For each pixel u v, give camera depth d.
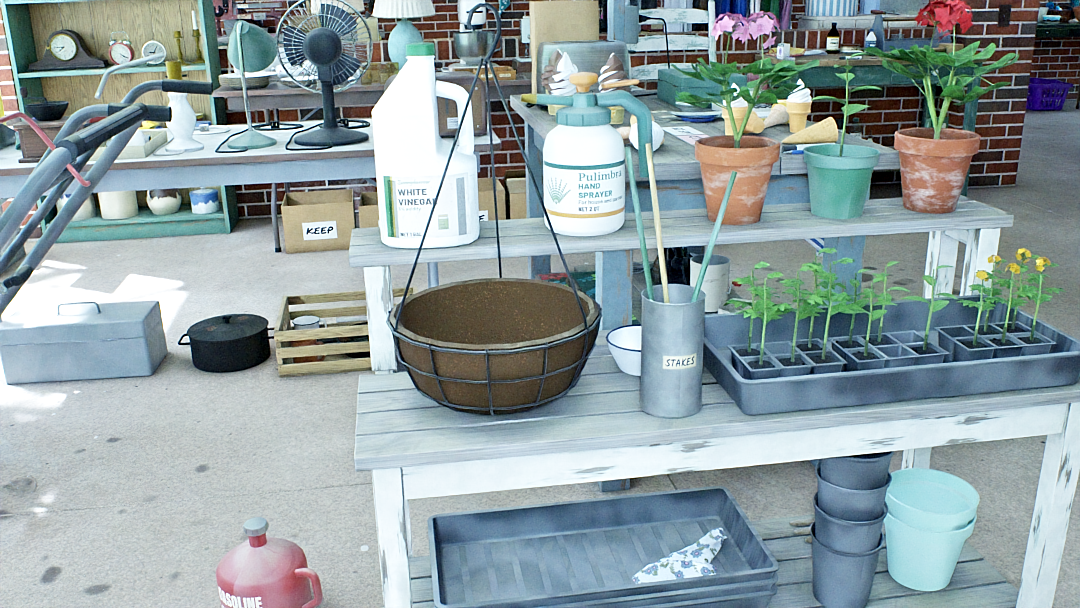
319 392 2.842
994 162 5.311
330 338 3.114
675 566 1.525
